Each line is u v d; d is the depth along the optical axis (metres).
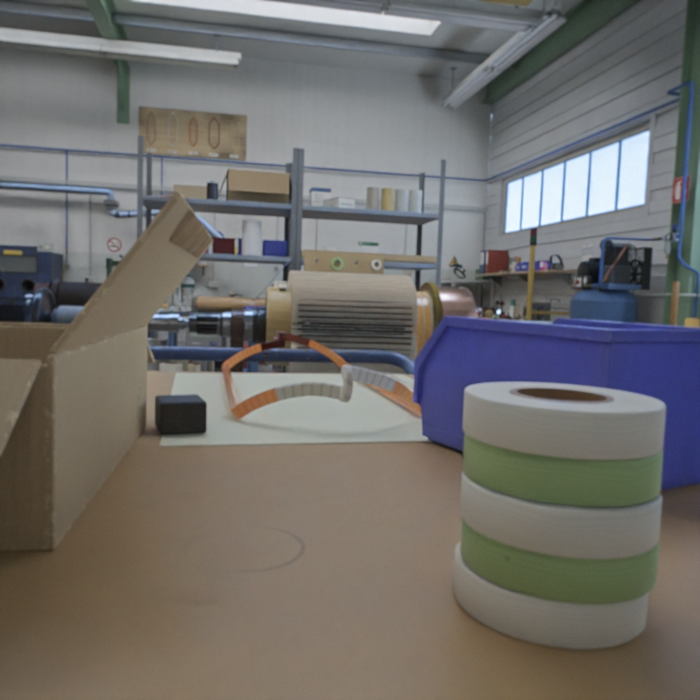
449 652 0.261
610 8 6.204
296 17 7.414
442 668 0.249
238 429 0.662
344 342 2.125
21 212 8.338
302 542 0.370
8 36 7.163
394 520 0.412
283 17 7.388
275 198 4.304
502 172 8.960
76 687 0.229
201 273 8.823
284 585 0.315
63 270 8.295
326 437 0.640
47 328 0.635
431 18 6.214
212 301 4.224
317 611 0.290
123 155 8.507
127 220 8.586
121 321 0.471
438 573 0.335
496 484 0.278
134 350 0.580
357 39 7.939
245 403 0.697
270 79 8.771
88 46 7.307
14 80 8.190
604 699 0.233
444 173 4.366
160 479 0.483
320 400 0.862
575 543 0.259
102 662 0.245
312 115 8.916
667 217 5.593
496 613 0.278
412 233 9.324
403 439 0.644
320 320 2.132
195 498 0.442
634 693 0.238
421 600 0.305
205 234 0.549
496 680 0.243
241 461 0.542
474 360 0.578
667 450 0.490
